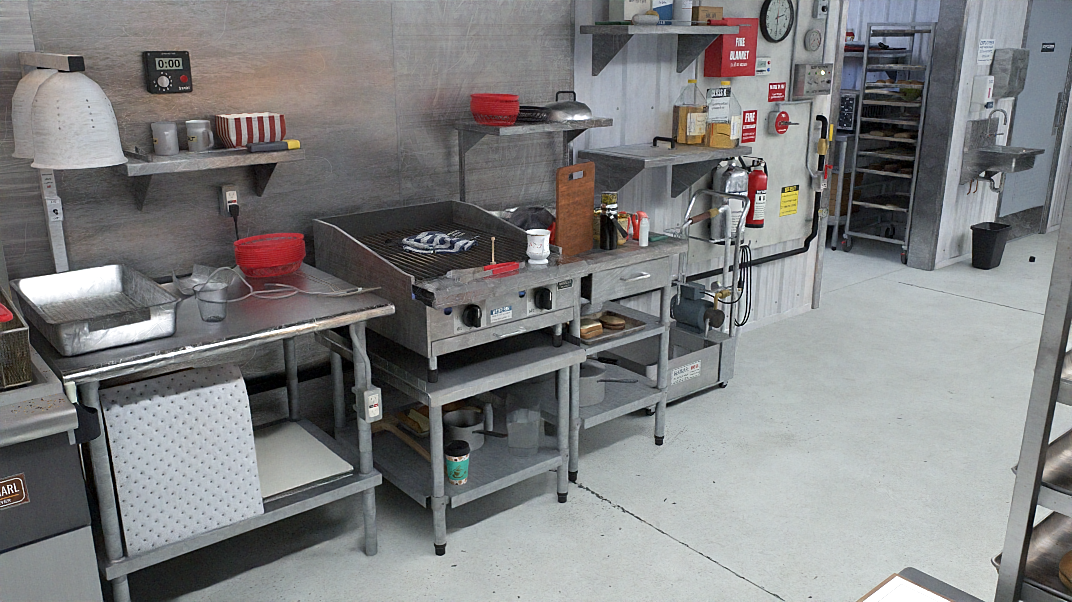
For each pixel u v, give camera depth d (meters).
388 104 3.355
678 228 4.296
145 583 2.798
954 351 4.838
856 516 3.190
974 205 6.720
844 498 3.313
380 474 2.868
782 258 5.248
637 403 3.543
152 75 2.769
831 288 6.022
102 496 2.329
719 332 4.311
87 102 2.172
